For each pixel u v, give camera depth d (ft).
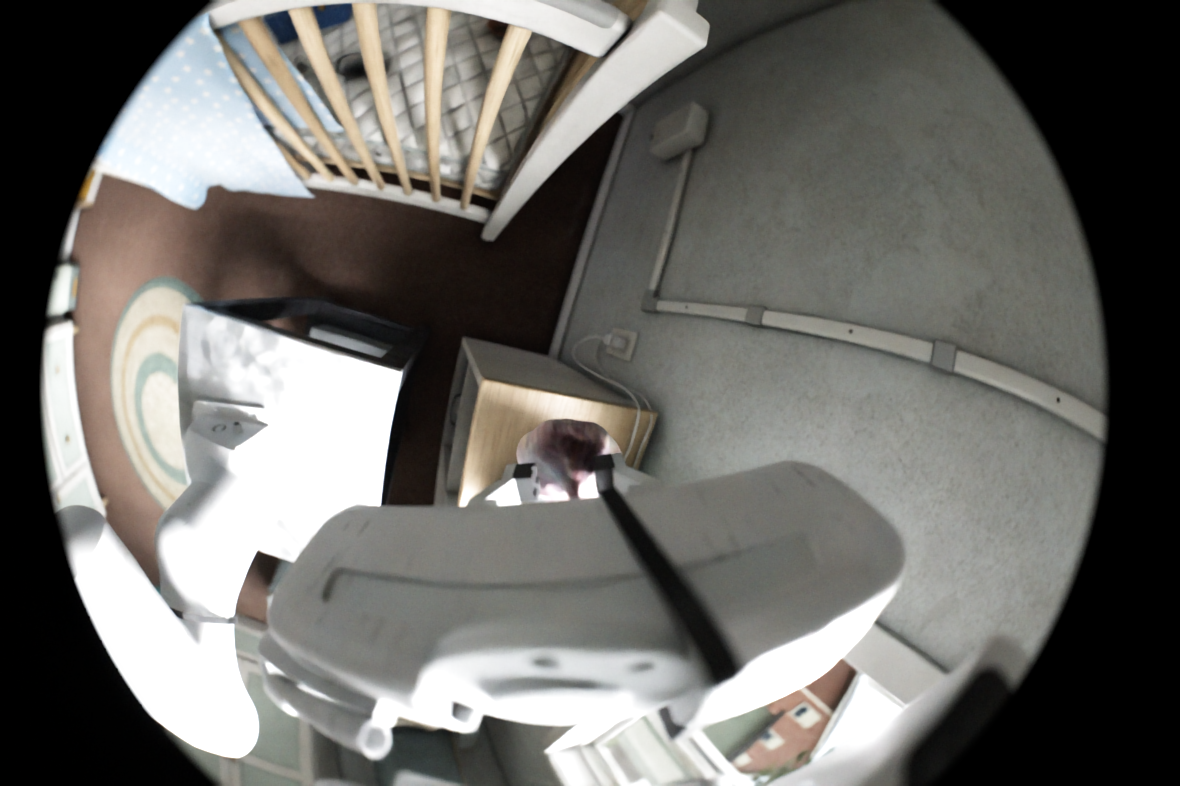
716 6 0.923
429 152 1.177
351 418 1.070
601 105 0.669
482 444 1.420
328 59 0.371
